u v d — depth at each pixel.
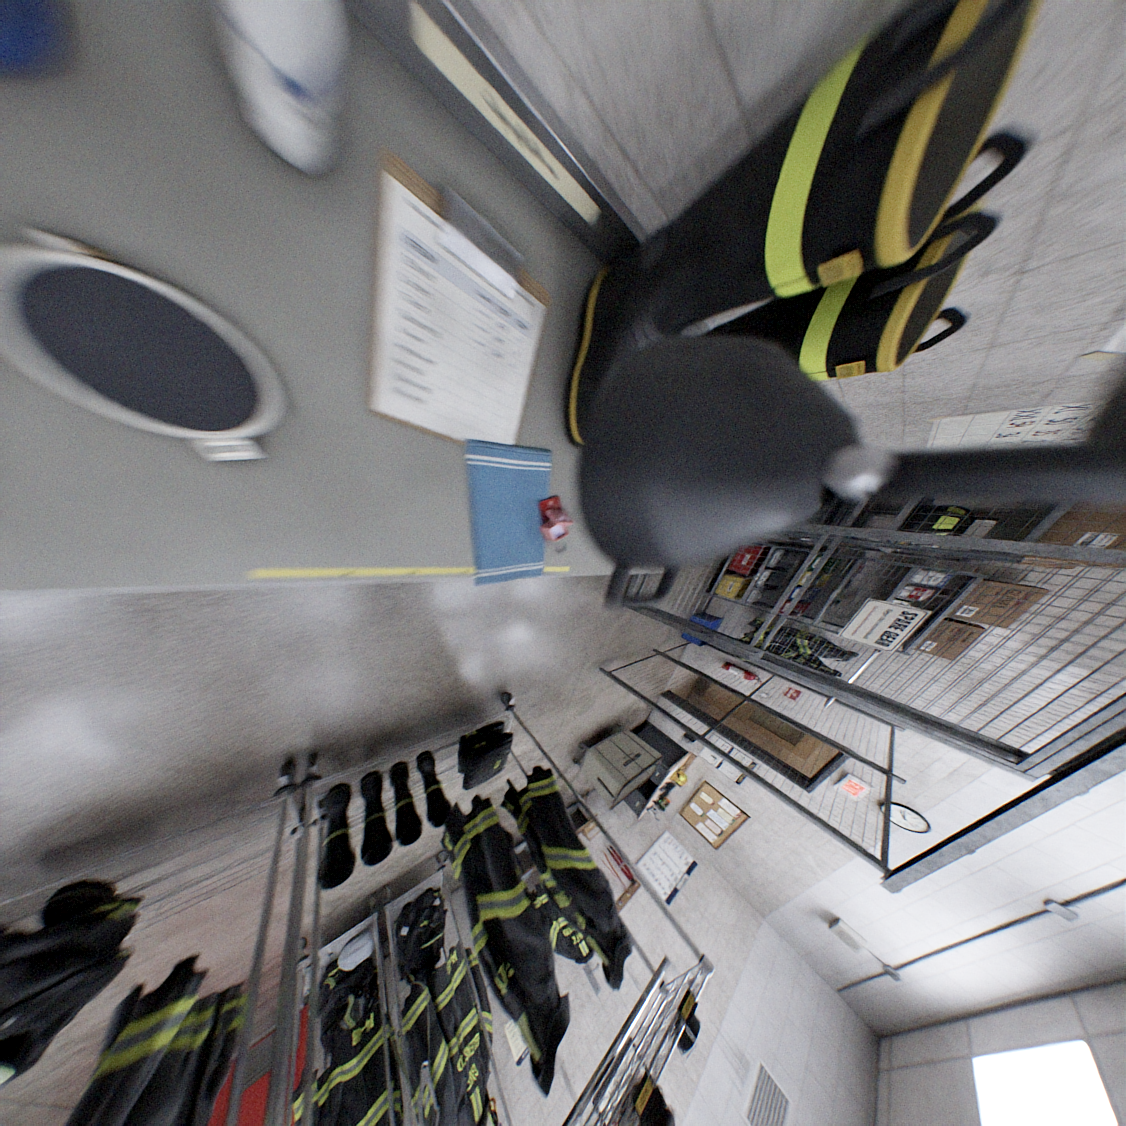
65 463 0.267
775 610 1.647
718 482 0.122
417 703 1.777
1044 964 2.247
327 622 1.246
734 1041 2.915
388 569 0.482
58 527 0.281
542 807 1.437
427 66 0.268
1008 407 0.697
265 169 0.255
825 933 3.362
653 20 0.236
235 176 0.248
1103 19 0.209
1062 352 0.511
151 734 1.077
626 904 3.848
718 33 0.238
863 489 0.120
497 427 0.470
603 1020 2.928
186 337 0.265
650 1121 0.746
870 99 0.199
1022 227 0.339
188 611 0.973
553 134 0.303
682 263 0.325
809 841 3.401
